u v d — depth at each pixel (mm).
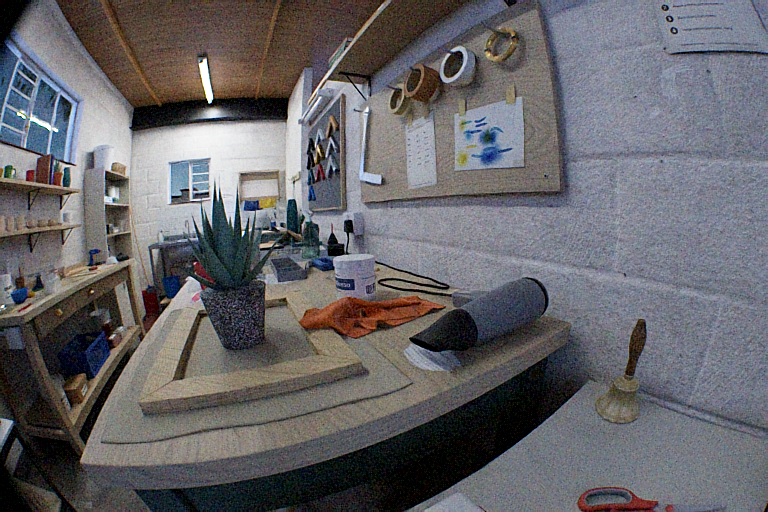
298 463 223
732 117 188
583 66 381
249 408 259
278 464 211
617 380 343
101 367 1030
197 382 263
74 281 881
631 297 384
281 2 1496
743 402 185
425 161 788
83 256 1454
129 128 2350
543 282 539
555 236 507
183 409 228
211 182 3376
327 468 296
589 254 451
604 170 403
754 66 116
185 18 1235
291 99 3424
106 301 1695
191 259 3348
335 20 1913
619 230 397
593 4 314
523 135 508
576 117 423
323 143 1630
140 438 160
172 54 1641
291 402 280
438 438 396
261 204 3549
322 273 956
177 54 1681
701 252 275
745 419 172
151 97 2263
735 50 133
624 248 392
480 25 528
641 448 247
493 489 250
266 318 536
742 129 179
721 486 112
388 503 482
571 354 491
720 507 84
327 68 2868
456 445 699
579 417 348
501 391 465
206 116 3058
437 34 687
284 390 298
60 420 399
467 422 428
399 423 284
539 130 476
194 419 219
